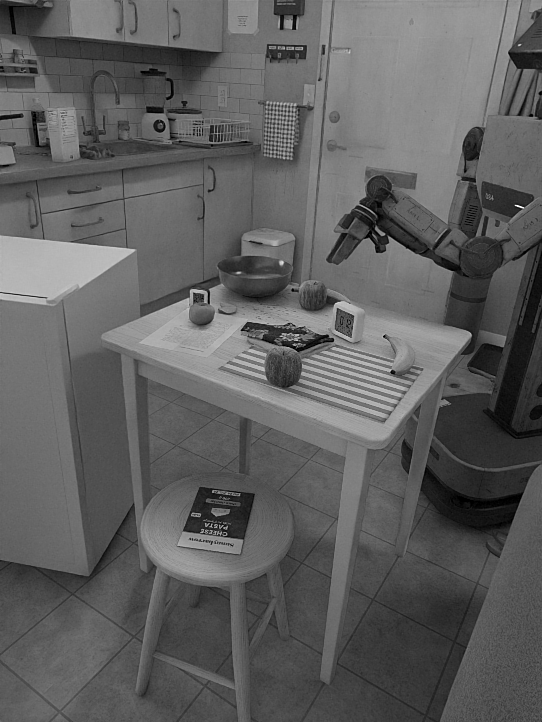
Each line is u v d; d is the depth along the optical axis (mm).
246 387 1106
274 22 3156
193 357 1210
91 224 2531
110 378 1526
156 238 2977
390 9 2815
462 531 1830
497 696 528
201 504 1207
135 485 1477
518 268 2919
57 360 1256
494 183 1572
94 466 1495
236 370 1163
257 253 3413
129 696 1293
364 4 2869
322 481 2020
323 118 3198
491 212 1623
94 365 1421
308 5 3023
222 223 3428
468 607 1563
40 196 2326
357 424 1008
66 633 1428
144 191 2810
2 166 2253
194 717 1259
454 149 2884
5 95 2668
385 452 2198
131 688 1310
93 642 1410
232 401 1187
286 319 1427
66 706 1266
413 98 2902
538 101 2517
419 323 1449
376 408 1057
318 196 3385
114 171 2615
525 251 1390
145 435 1415
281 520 1180
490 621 617
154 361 1200
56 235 2445
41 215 2355
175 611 1503
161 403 2436
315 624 1489
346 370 1189
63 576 1587
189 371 1155
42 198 2336
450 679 1371
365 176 3182
